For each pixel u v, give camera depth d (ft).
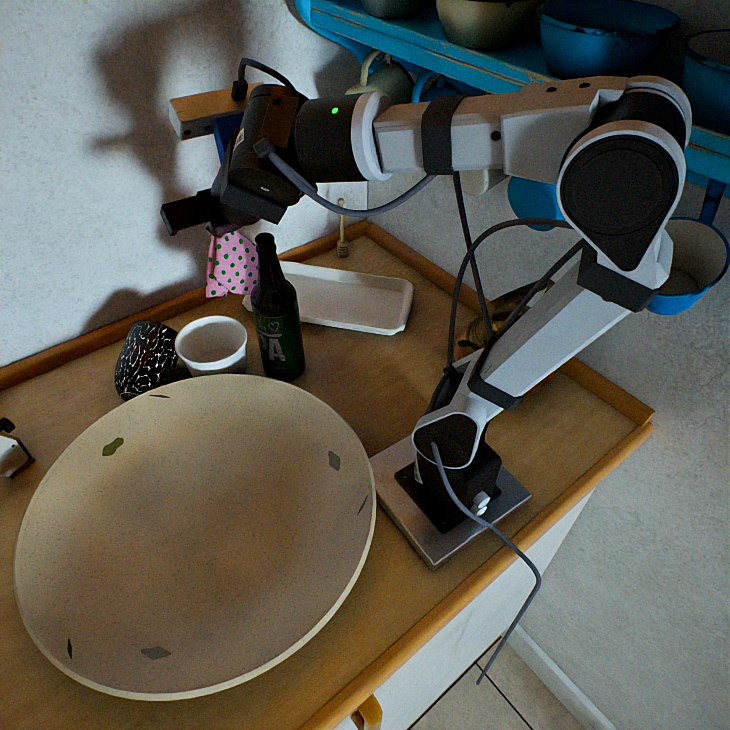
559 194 0.978
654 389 2.234
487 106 1.051
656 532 2.598
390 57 2.307
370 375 2.485
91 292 2.468
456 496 1.775
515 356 1.359
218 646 1.590
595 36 1.432
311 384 2.442
